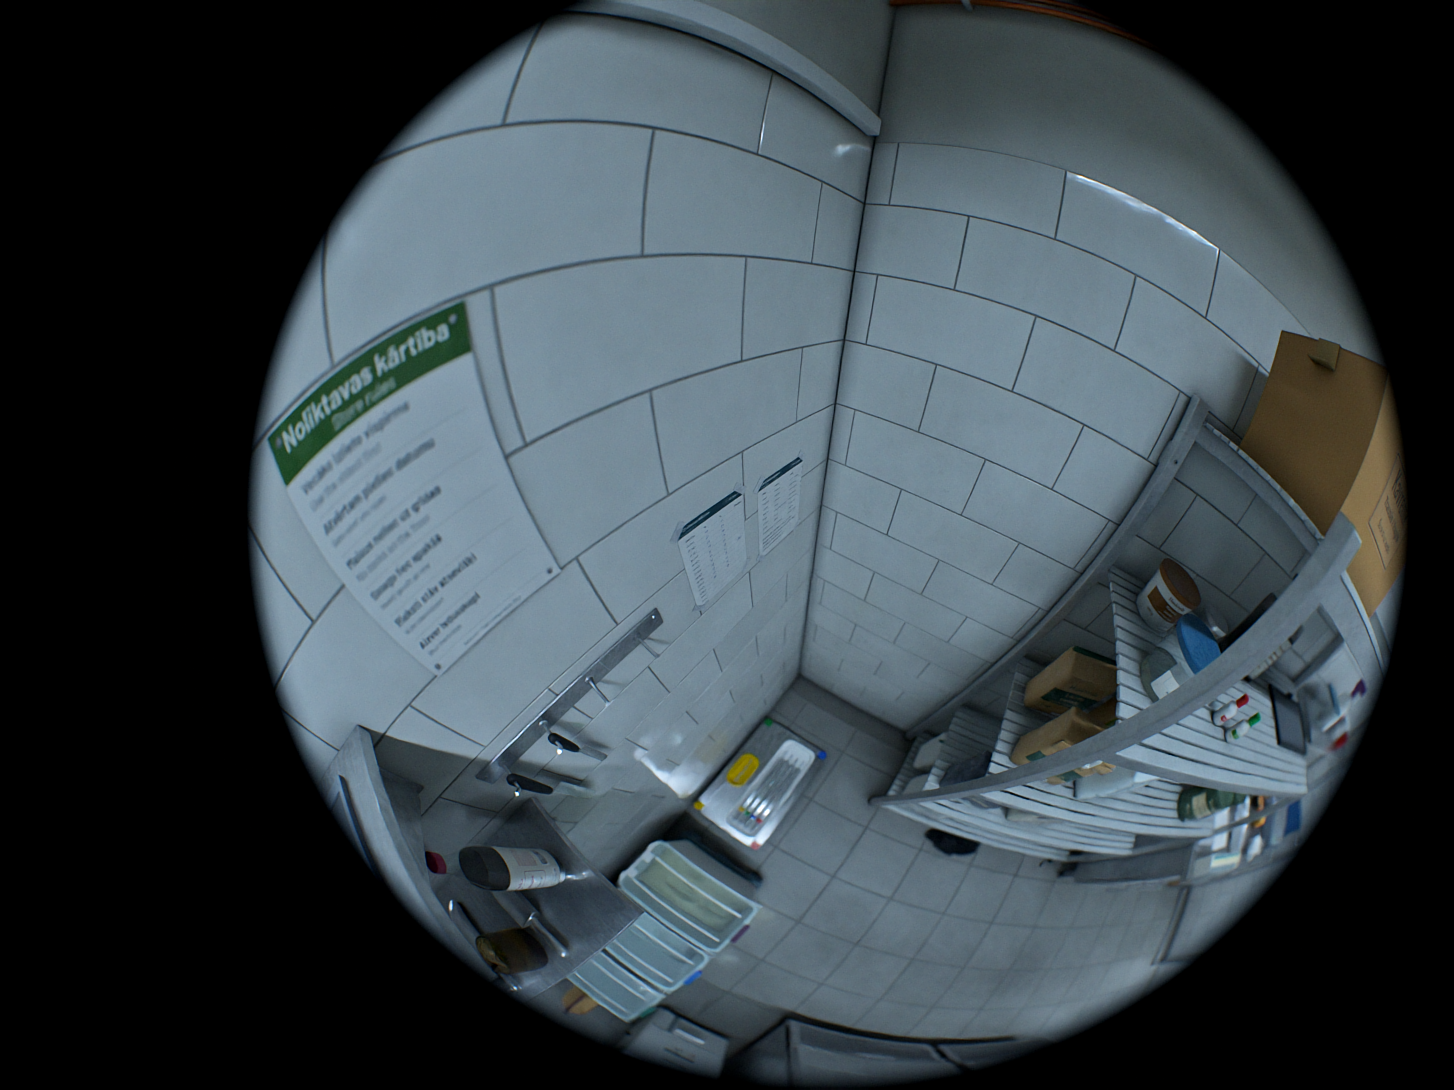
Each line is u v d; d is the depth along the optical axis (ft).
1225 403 0.861
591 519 1.034
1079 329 1.266
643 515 1.271
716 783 3.703
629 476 1.127
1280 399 0.399
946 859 3.027
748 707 3.789
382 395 0.221
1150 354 1.076
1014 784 1.331
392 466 0.305
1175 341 0.934
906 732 4.856
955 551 2.512
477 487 0.581
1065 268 1.116
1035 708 2.126
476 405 0.500
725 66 0.313
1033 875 2.480
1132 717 0.777
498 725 0.744
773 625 3.282
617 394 0.928
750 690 3.552
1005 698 3.117
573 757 1.211
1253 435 0.623
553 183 0.330
